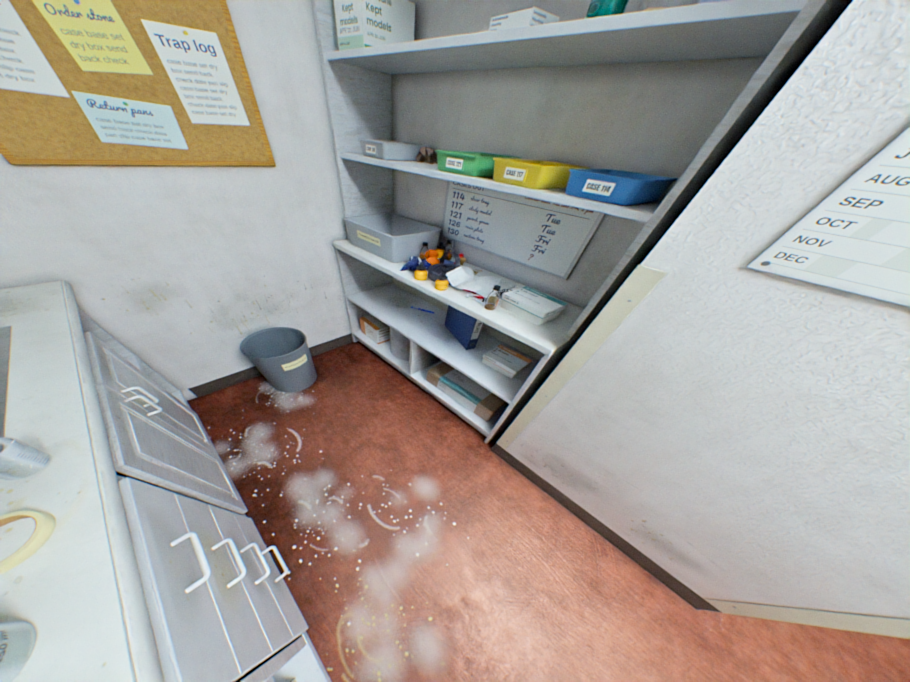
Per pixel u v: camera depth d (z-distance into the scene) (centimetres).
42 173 75.8
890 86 30.6
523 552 108.1
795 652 91.8
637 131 70.4
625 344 66.0
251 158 99.4
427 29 90.9
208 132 88.7
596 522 112.6
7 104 65.7
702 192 44.4
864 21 29.7
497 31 58.8
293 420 147.2
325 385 168.3
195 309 123.2
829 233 38.0
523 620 92.8
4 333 69.4
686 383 61.3
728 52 52.9
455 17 83.9
